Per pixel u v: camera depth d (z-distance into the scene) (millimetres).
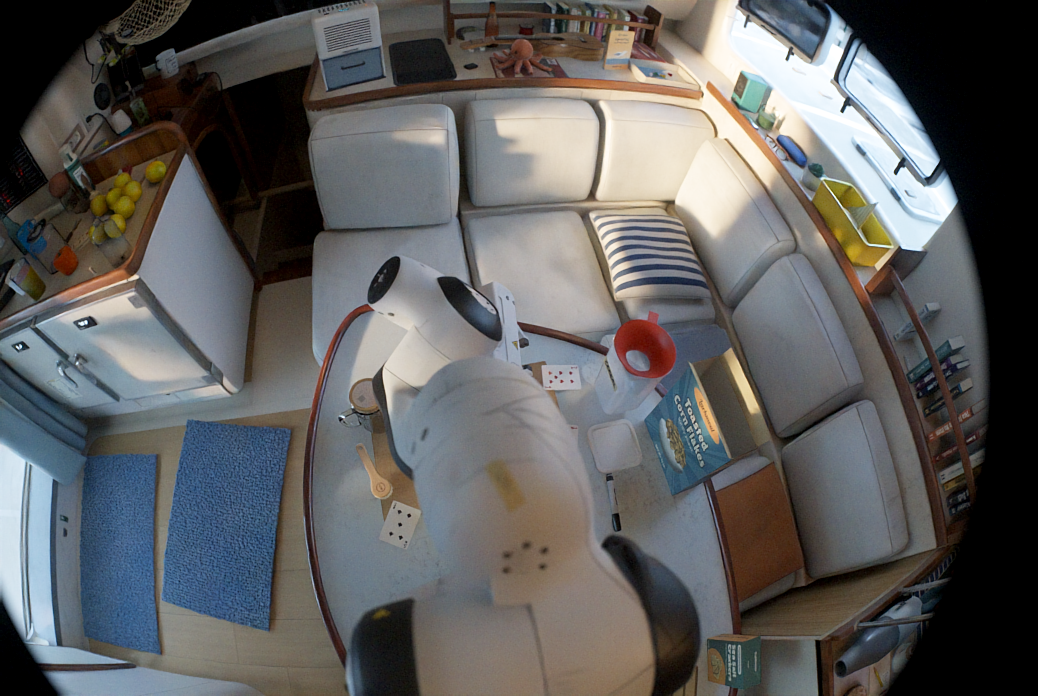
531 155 1483
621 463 994
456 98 1443
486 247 1613
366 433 1026
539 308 1500
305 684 1345
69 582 1347
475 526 226
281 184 2810
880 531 802
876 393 939
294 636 1426
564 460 246
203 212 1445
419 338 533
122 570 1463
